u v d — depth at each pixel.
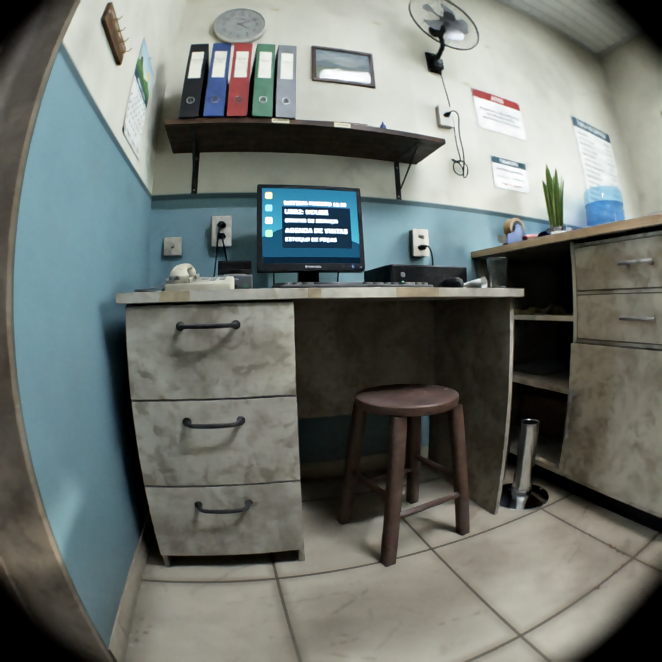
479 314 1.232
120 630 0.495
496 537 0.952
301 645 0.584
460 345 1.350
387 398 1.023
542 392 1.678
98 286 0.784
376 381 1.478
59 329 0.559
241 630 0.621
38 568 0.373
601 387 0.975
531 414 1.653
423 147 1.420
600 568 0.646
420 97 1.633
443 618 0.639
